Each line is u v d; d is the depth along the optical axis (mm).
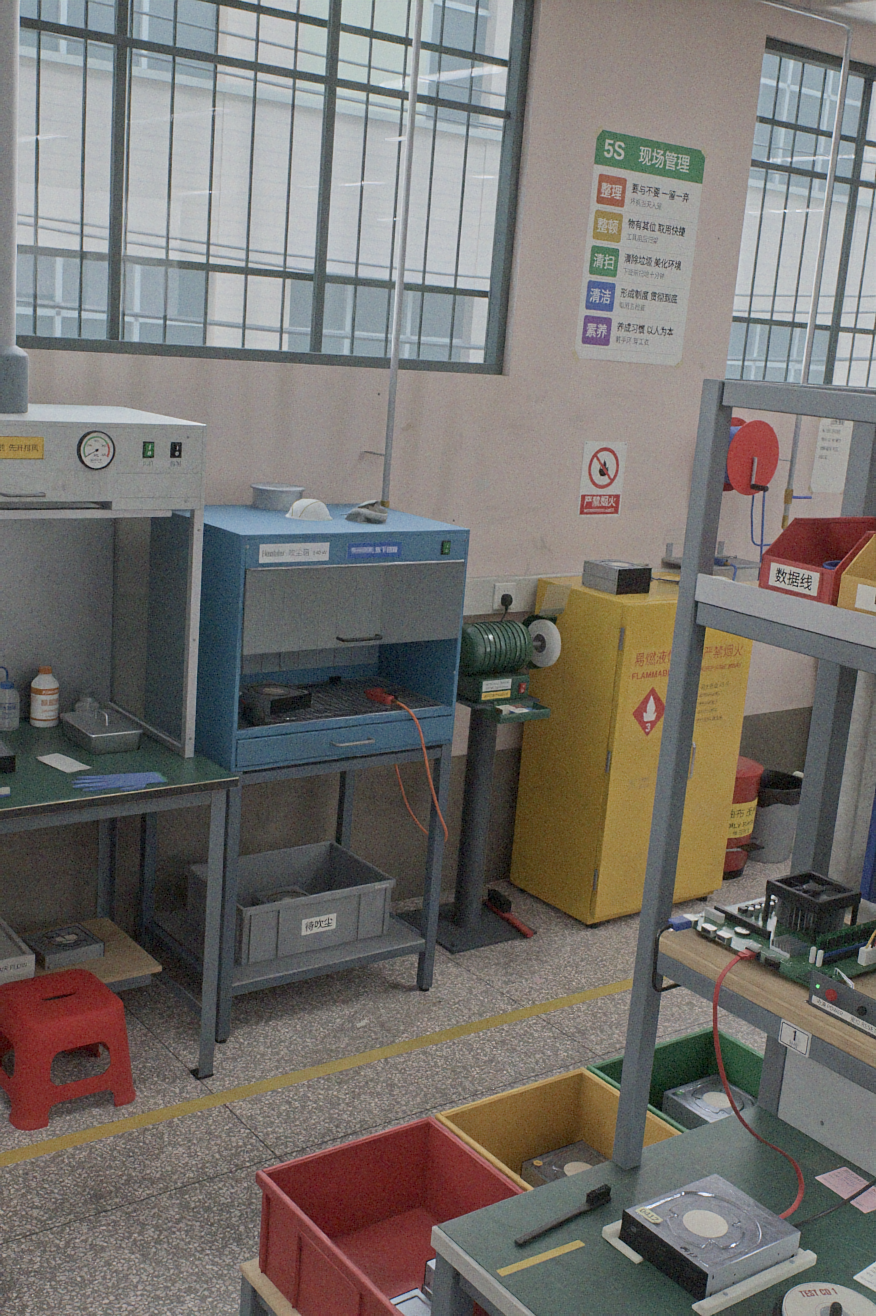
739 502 5396
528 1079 3751
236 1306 2808
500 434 4656
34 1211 3051
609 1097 2569
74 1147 3292
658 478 5119
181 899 4336
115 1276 2867
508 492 4730
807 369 5271
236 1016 3963
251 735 3642
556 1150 2586
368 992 4166
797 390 1646
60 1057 3677
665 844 1871
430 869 4112
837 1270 1798
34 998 3450
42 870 4043
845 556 1855
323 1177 2310
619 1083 2693
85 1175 3190
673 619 4586
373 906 4123
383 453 4406
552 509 4859
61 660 3829
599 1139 2599
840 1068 1666
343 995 4136
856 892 1889
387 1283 2255
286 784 4466
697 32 4759
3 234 3206
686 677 1822
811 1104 2096
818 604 1641
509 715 4323
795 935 1881
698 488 1778
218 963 3763
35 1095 3342
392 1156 2390
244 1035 3862
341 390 4267
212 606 3647
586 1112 2622
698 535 1784
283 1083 3634
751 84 4953
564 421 4802
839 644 1624
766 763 5835
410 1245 2352
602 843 4632
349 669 4237
